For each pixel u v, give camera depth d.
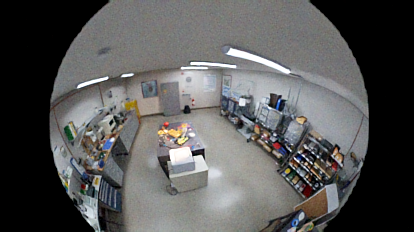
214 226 1.049
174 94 4.596
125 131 2.465
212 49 0.895
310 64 0.460
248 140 3.316
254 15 0.183
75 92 0.583
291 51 0.421
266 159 2.585
